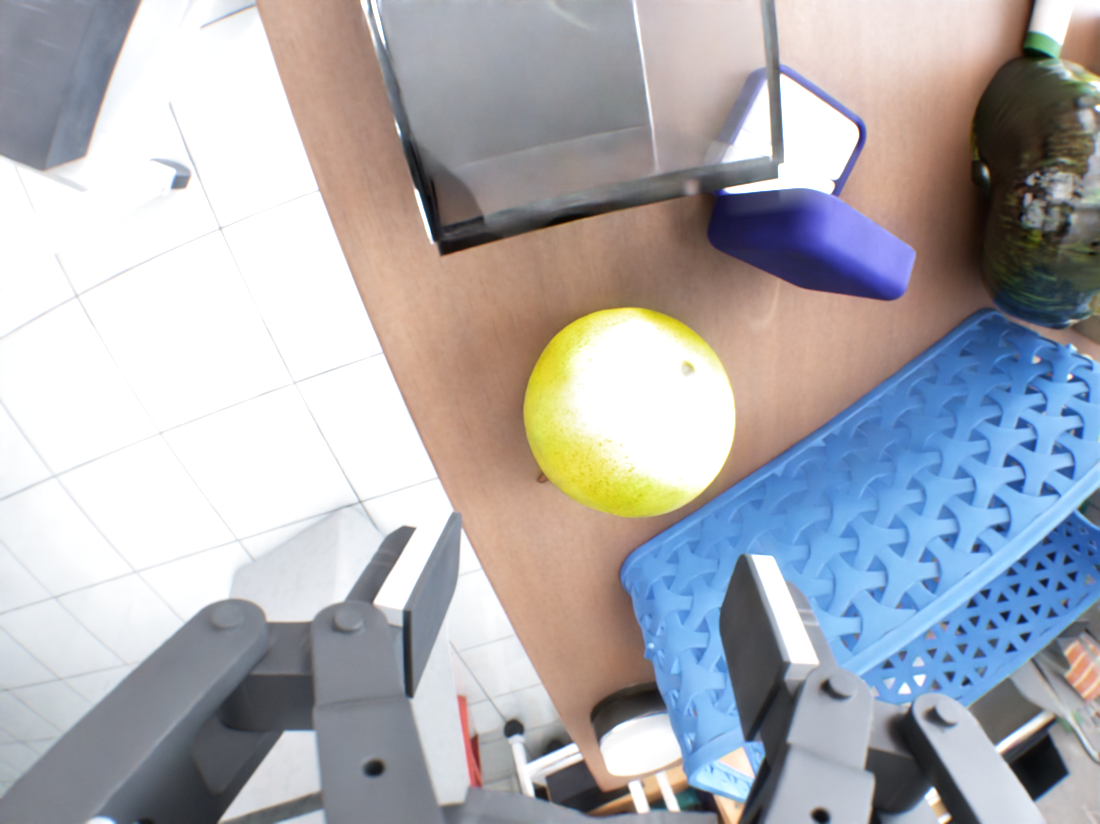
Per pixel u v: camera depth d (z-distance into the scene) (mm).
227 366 886
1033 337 229
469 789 60
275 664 75
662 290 207
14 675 1125
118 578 1054
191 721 58
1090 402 189
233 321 848
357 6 130
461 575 1307
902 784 74
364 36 135
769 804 56
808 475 255
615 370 158
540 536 260
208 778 66
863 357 252
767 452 269
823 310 231
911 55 174
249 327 862
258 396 933
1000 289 201
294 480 1047
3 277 323
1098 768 1566
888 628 186
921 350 261
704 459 166
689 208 191
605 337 165
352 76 140
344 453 1045
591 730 390
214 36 607
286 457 1015
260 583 1037
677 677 224
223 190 733
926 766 69
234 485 1015
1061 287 174
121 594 1079
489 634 1460
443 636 1153
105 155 487
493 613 1414
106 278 738
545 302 198
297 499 1073
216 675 64
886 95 182
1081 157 147
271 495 1051
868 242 143
